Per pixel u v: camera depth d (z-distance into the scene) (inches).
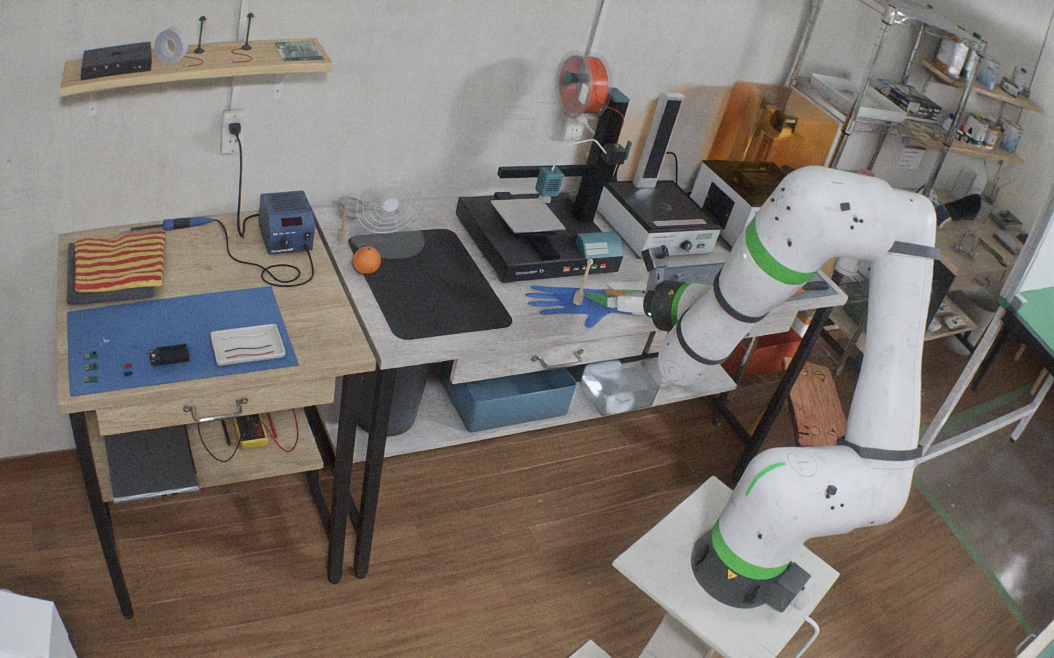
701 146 92.06
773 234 44.96
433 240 74.49
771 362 109.30
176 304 60.27
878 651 85.12
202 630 70.27
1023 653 51.54
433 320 65.79
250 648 70.40
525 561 86.29
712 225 81.65
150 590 71.71
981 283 105.81
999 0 97.48
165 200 67.38
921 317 45.97
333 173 73.95
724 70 86.03
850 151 104.33
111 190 63.97
